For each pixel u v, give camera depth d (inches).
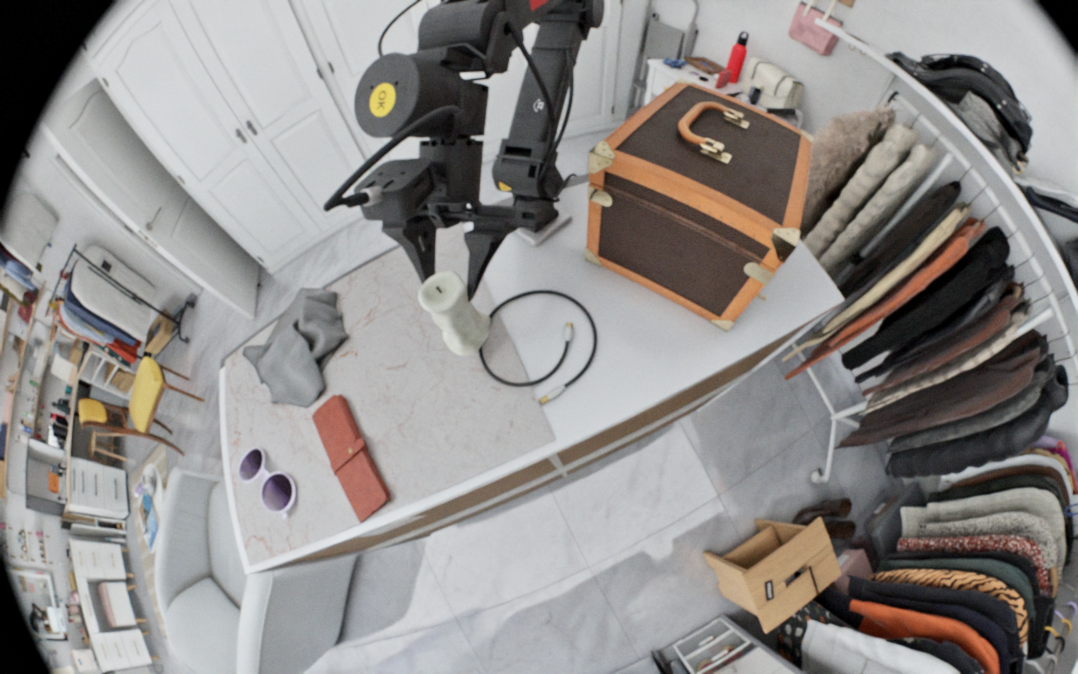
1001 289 13.85
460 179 9.20
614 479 52.04
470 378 16.44
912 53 13.40
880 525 40.10
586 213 20.03
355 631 42.24
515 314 17.67
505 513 50.30
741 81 43.09
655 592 46.23
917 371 25.33
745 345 17.17
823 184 27.84
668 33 45.29
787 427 54.37
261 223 52.50
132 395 34.54
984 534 16.93
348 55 33.68
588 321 17.53
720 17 35.10
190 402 55.11
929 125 14.97
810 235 33.05
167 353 60.40
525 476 23.10
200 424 53.30
